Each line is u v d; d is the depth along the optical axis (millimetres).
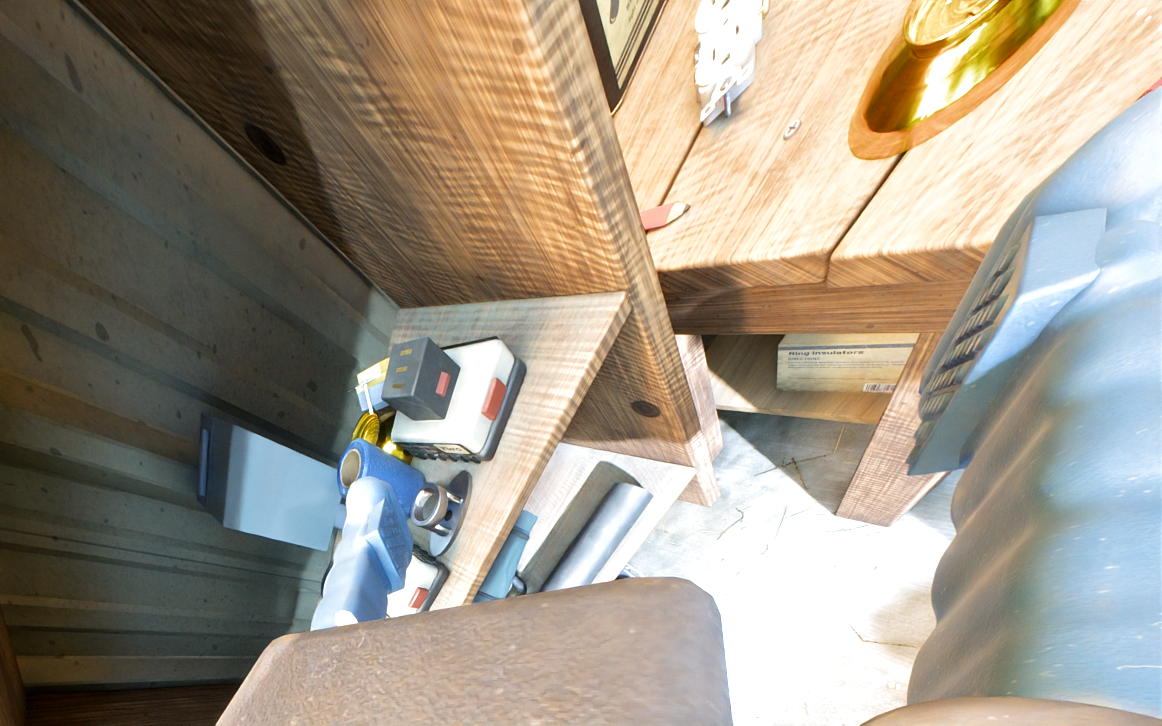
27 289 286
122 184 279
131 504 415
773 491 802
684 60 307
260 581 564
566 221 222
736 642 877
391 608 406
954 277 246
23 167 256
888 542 699
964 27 199
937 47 208
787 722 830
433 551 401
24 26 227
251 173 310
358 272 390
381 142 222
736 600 868
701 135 306
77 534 402
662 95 320
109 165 271
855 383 572
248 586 562
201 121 280
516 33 150
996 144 216
